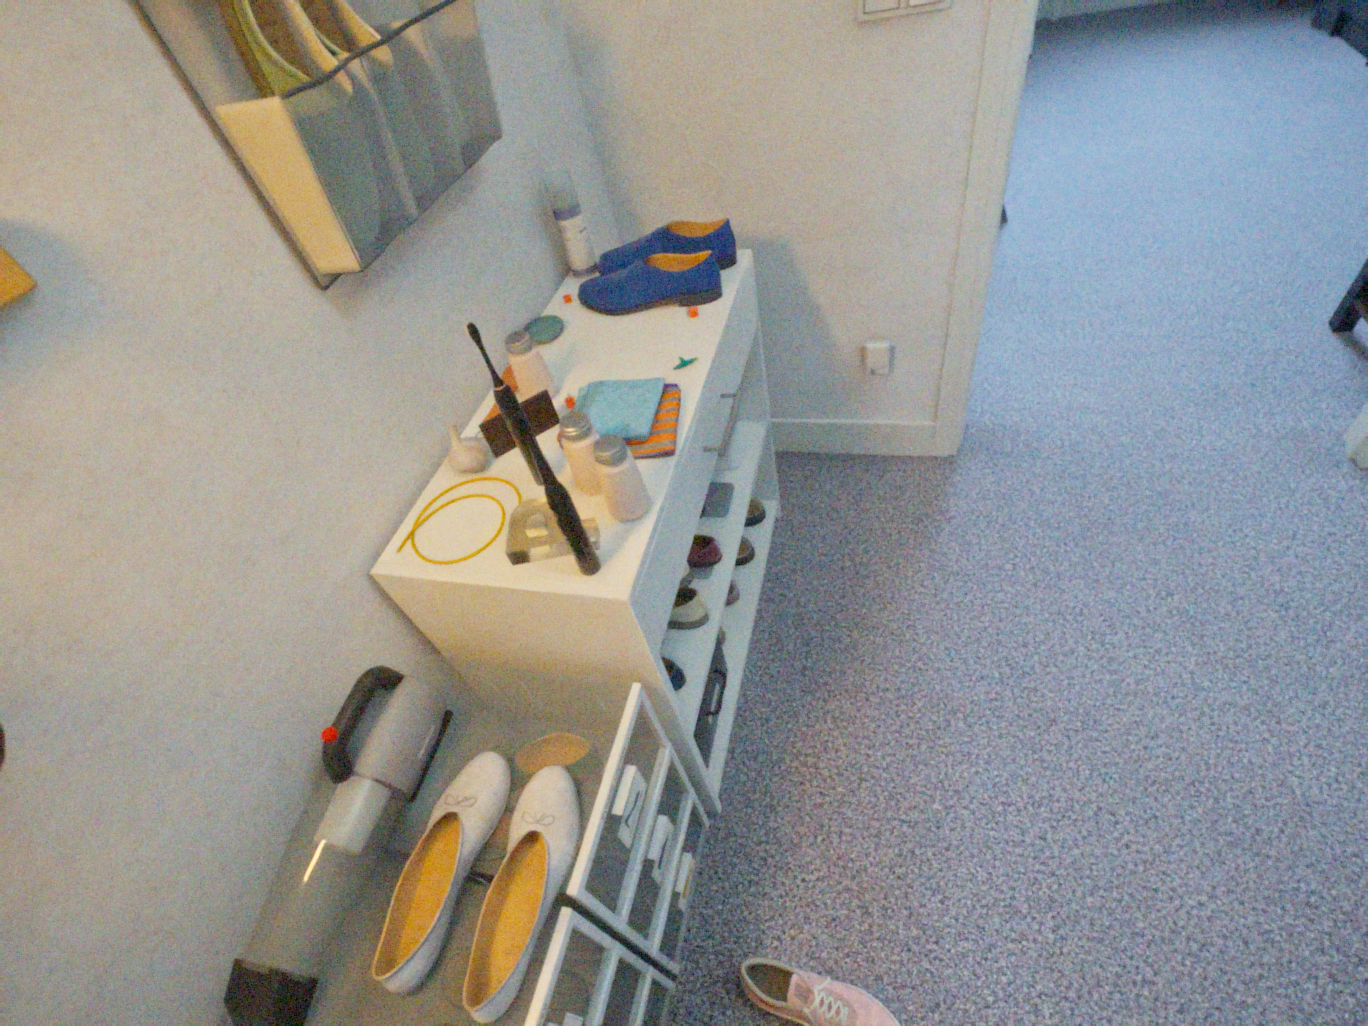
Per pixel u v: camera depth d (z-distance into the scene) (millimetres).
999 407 1890
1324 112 2658
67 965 565
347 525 828
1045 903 1101
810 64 1202
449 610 877
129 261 576
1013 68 1133
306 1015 669
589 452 816
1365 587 1354
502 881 712
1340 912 1025
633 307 1146
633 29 1227
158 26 578
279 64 641
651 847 938
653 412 913
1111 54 3460
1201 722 1241
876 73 1188
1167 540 1508
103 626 575
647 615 815
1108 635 1386
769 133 1305
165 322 607
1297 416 1674
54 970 557
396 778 758
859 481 1800
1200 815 1143
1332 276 2000
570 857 727
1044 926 1081
